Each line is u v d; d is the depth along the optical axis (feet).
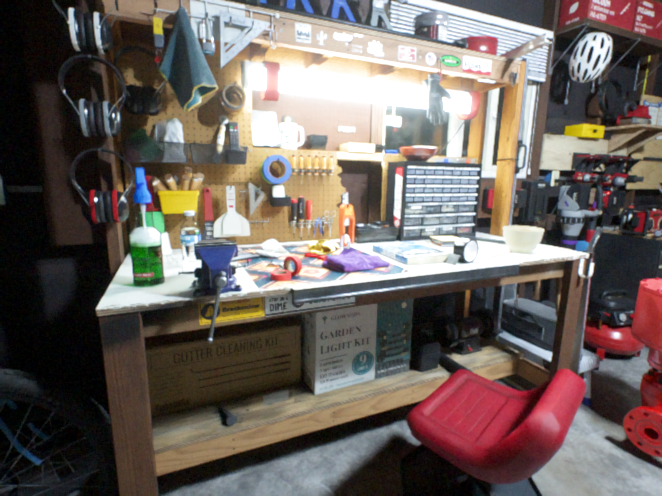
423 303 8.007
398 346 5.534
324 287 3.488
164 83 4.628
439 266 4.320
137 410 3.072
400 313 5.431
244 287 3.389
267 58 5.269
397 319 5.426
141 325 2.972
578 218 8.297
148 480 3.222
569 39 8.327
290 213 5.650
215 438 4.272
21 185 4.798
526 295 9.374
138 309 2.912
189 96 3.853
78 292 5.289
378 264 4.170
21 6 4.251
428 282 4.005
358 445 5.418
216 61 4.823
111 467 3.397
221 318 3.345
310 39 4.567
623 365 7.901
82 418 3.244
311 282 3.574
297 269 3.726
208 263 2.973
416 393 5.461
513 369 6.299
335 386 5.151
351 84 5.195
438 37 5.592
